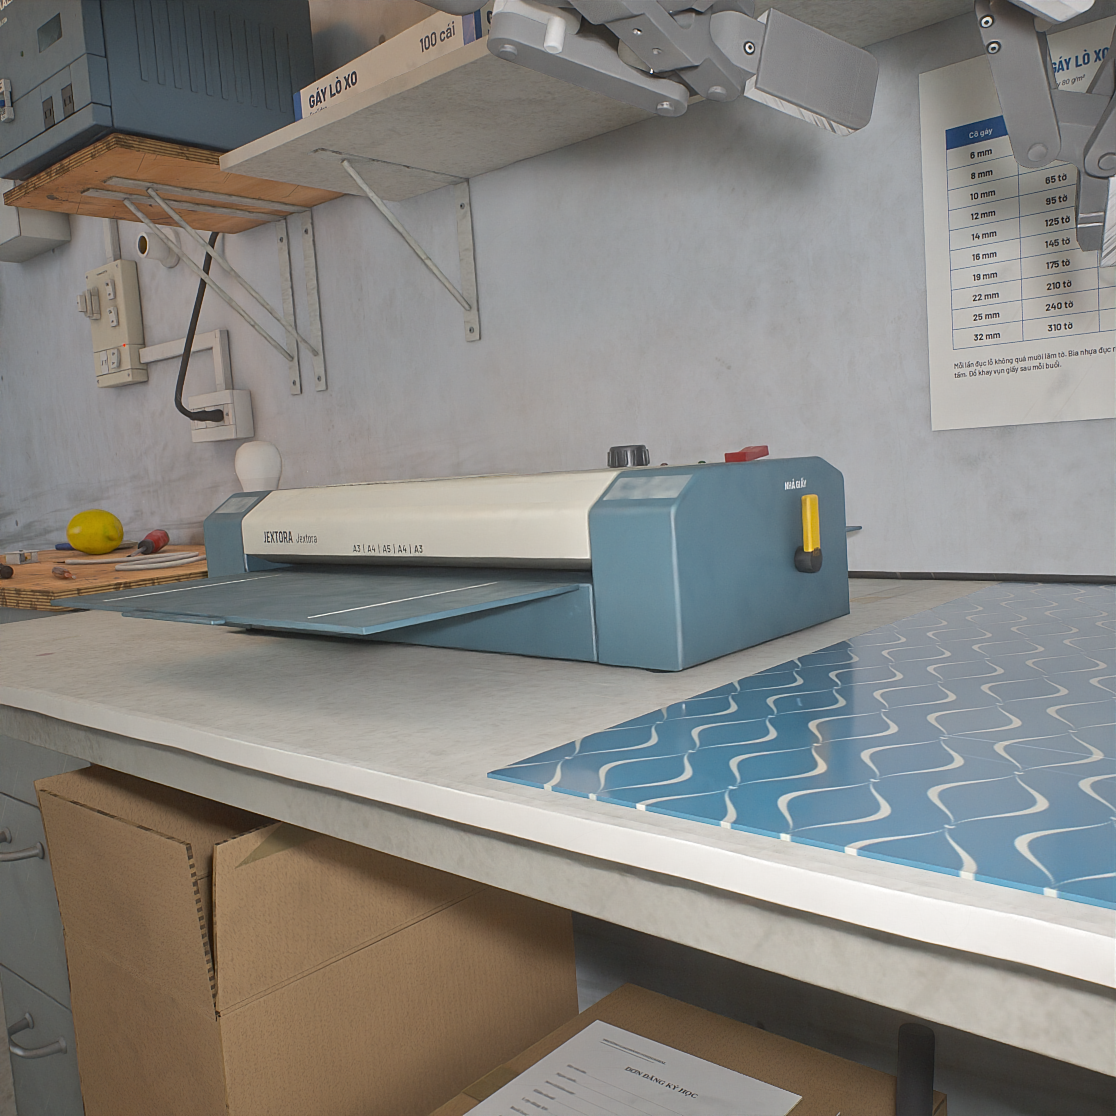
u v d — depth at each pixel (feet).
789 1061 2.938
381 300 4.518
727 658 1.973
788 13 2.735
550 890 1.337
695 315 3.484
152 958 2.686
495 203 4.018
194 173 4.115
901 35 2.936
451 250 4.204
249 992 2.552
